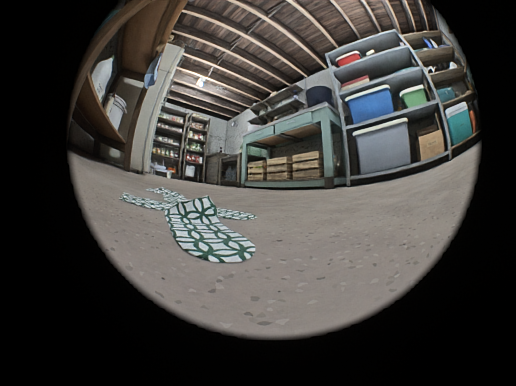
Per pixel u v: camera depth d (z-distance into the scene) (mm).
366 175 1153
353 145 1763
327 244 92
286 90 2596
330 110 1587
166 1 311
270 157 2723
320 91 1769
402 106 1250
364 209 200
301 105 2508
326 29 1690
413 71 891
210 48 2051
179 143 3290
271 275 52
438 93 671
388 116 1091
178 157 3147
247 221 186
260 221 191
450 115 506
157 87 1125
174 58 1282
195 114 3462
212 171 3134
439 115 745
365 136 1269
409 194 189
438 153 630
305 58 2368
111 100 366
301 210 282
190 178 3295
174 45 1273
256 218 210
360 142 1299
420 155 825
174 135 3225
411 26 816
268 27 1748
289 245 100
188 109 3624
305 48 1926
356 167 1670
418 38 772
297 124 1735
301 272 53
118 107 534
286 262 69
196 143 3631
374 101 1273
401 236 54
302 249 89
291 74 2816
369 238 80
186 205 149
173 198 259
